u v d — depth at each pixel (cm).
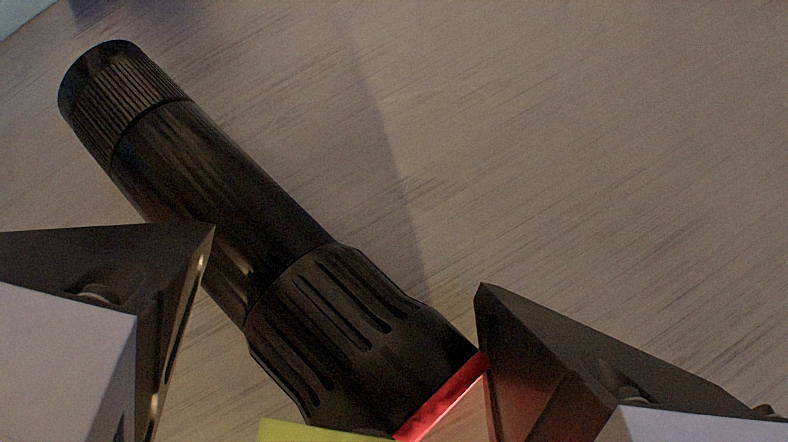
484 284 13.7
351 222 15.9
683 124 15.6
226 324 15.6
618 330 14.7
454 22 16.8
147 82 14.5
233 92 17.0
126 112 14.0
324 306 12.2
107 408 5.7
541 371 9.9
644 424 7.2
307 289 12.3
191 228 12.0
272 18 17.4
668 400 8.5
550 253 15.2
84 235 9.5
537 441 9.6
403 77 16.6
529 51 16.4
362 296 12.3
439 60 16.6
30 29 18.3
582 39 16.4
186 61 17.3
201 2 17.7
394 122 16.3
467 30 16.7
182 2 17.8
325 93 16.7
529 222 15.4
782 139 15.3
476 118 16.1
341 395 11.5
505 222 15.5
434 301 15.2
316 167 16.2
